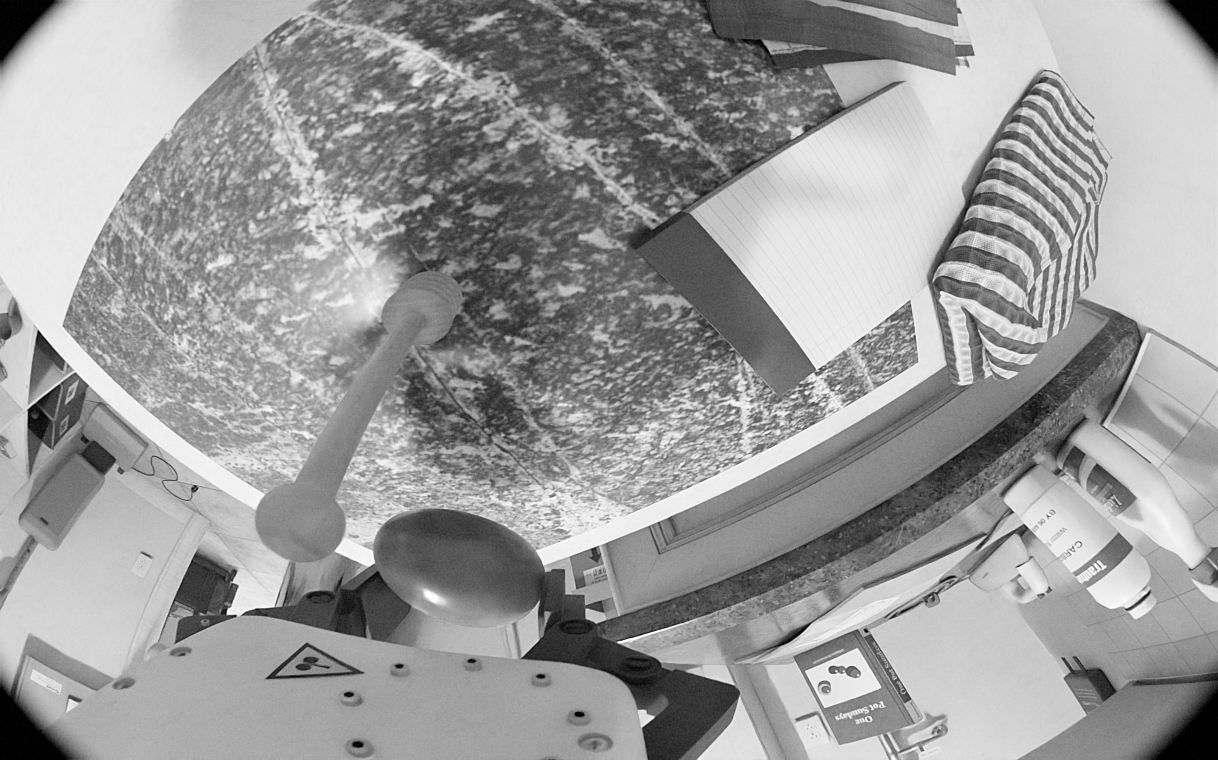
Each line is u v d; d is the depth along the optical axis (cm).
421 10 6.8
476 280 12.8
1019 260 11.3
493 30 7.8
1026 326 12.8
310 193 9.7
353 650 5.8
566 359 15.3
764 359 16.0
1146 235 13.1
